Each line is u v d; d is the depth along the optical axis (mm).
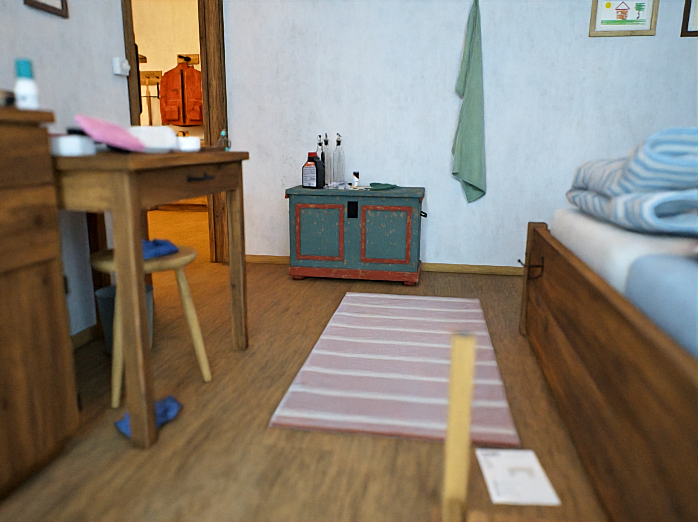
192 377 1840
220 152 1732
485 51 3076
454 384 1023
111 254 1662
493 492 1246
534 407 1652
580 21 2961
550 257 1801
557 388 1611
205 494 1231
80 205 1302
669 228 1350
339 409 1616
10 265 1127
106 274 2138
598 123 3056
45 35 1864
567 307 1533
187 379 1824
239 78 3351
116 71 2241
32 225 1183
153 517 1154
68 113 1996
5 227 1110
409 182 3309
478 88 3021
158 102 6379
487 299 2793
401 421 1544
